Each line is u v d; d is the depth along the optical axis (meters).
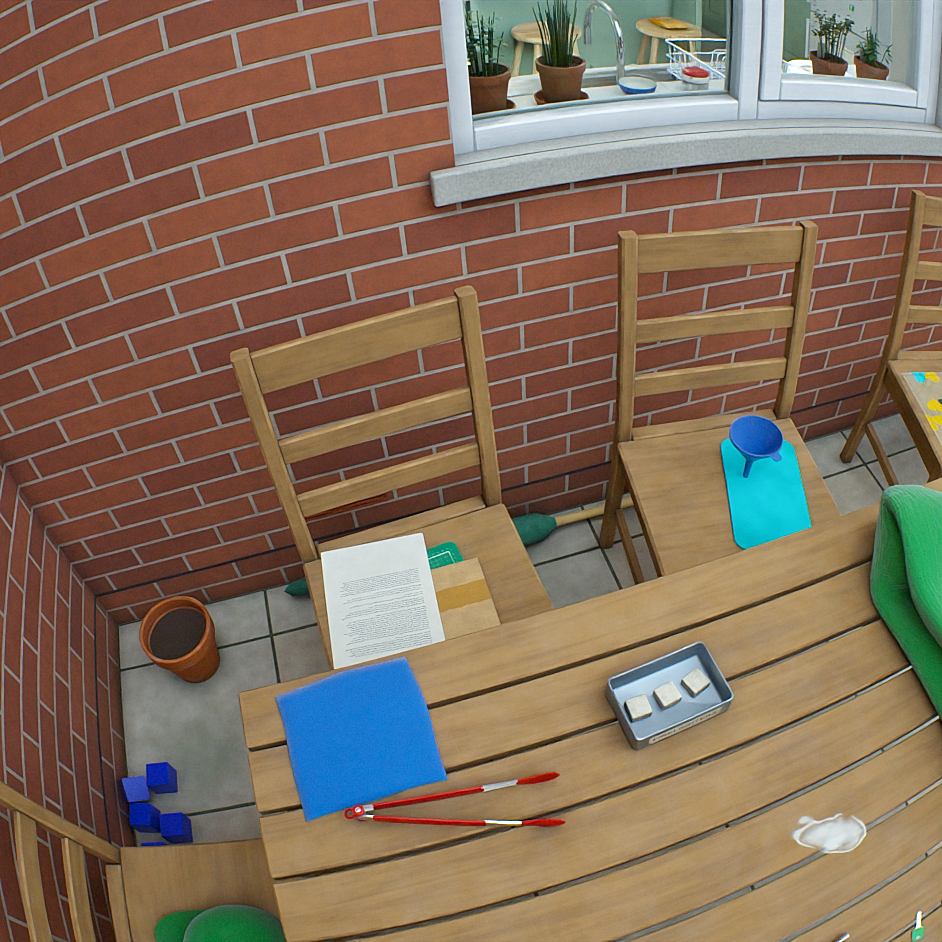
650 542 1.541
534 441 1.939
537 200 1.441
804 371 2.032
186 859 1.155
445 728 1.032
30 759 1.236
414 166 1.321
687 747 0.982
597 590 1.998
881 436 2.265
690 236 1.412
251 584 2.043
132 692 1.876
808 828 0.879
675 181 1.481
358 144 1.260
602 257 1.581
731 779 0.944
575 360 1.777
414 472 1.512
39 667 1.431
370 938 0.839
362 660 1.398
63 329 1.334
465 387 1.438
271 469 1.392
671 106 1.395
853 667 1.027
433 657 1.106
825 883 0.819
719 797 0.929
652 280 1.661
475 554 1.543
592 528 2.129
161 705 1.849
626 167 1.400
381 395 1.696
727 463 1.642
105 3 0.904
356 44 1.119
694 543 1.519
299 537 1.508
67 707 1.510
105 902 1.274
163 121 1.114
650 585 1.156
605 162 1.381
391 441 1.805
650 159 1.398
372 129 1.246
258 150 1.213
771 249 1.444
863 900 0.787
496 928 0.842
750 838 0.884
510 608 1.457
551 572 2.045
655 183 1.474
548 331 1.692
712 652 1.073
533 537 2.060
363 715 1.050
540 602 1.460
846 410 2.225
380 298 1.512
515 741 1.012
